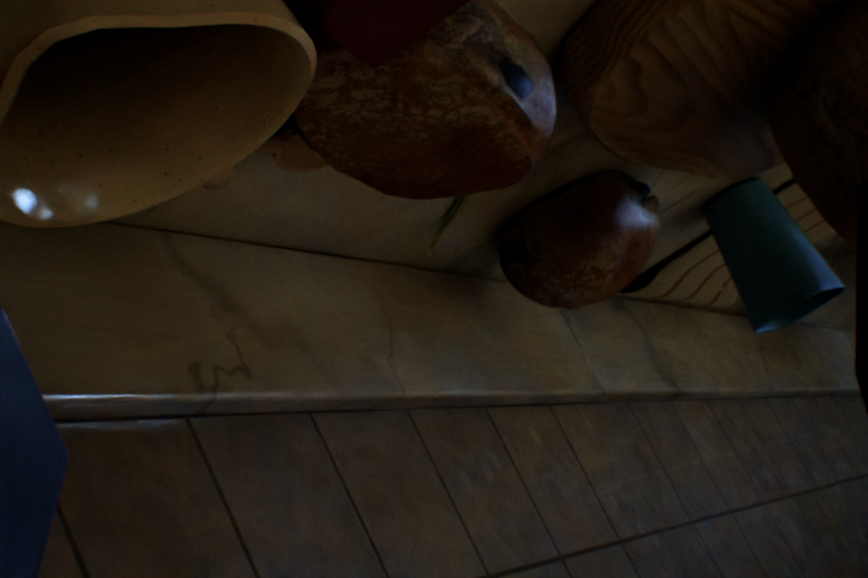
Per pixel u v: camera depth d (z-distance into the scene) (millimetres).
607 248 911
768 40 757
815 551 1368
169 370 644
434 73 542
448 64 539
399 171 600
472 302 974
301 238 799
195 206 700
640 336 1239
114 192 357
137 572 576
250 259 758
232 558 632
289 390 718
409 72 546
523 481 921
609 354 1146
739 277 1088
